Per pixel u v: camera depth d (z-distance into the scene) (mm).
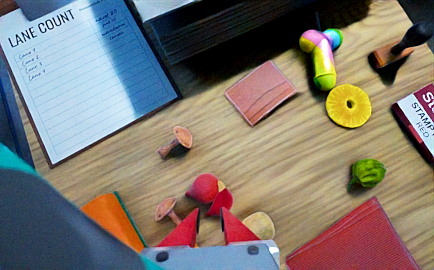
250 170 312
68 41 341
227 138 320
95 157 312
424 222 302
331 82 307
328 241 288
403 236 298
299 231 297
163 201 287
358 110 323
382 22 362
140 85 330
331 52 317
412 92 339
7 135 444
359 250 287
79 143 311
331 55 314
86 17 350
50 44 340
